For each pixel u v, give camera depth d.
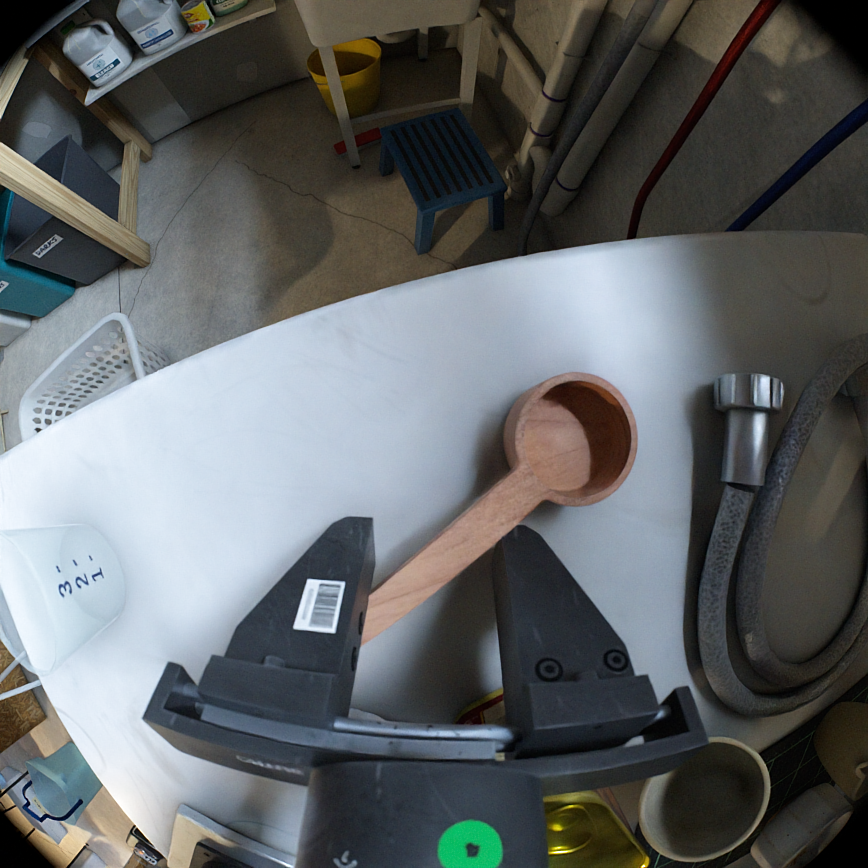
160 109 0.969
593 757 0.073
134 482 0.170
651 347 0.172
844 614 0.177
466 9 0.570
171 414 0.170
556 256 0.172
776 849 0.133
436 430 0.171
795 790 0.177
